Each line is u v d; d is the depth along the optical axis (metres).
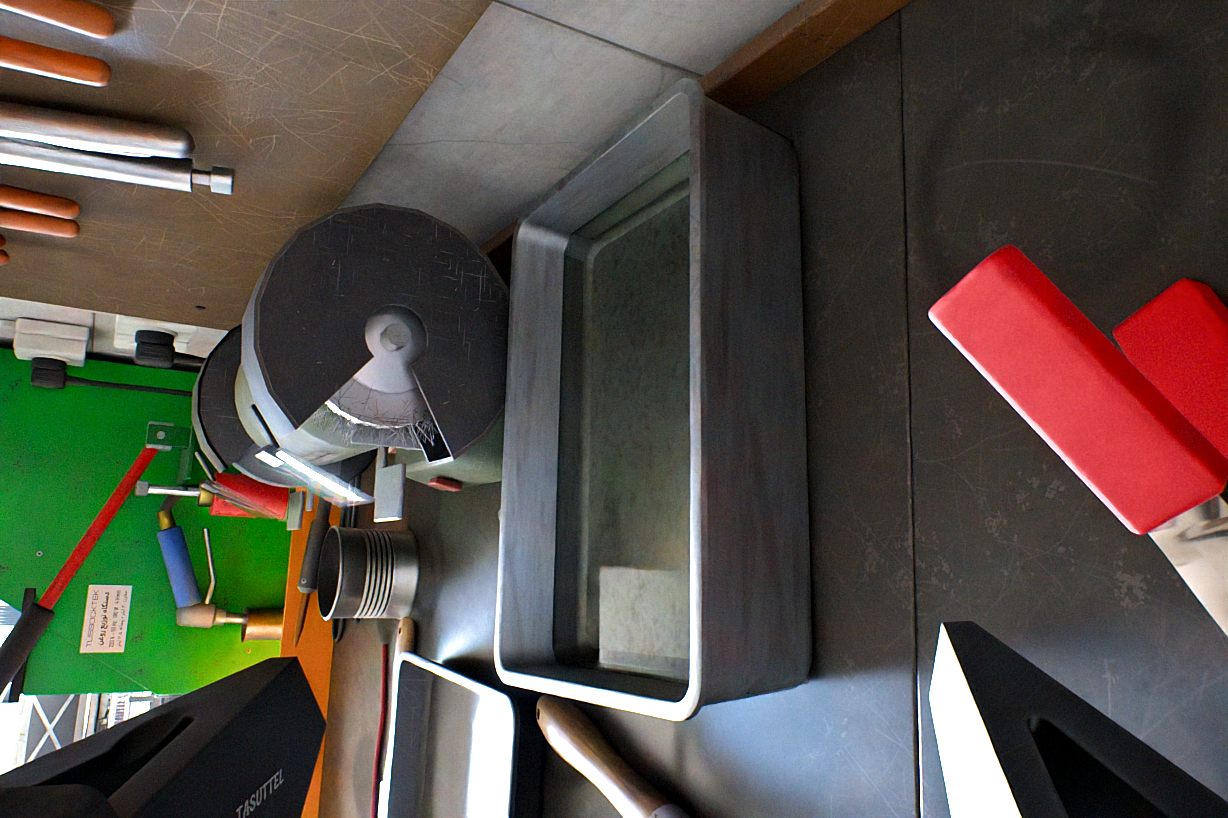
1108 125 0.299
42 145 0.482
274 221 0.621
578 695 0.421
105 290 0.800
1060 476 0.299
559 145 0.574
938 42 0.369
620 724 0.515
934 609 0.337
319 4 0.376
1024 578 0.306
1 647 1.032
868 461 0.374
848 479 0.383
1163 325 0.260
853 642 0.370
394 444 0.569
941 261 0.354
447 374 0.575
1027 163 0.325
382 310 0.570
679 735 0.465
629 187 0.498
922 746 0.334
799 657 0.379
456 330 0.582
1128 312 0.286
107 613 1.176
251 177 0.551
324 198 0.578
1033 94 0.326
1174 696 0.261
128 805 0.092
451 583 0.774
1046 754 0.111
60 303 0.847
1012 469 0.315
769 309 0.403
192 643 1.221
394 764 0.764
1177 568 0.203
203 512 1.250
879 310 0.379
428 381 0.568
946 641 0.122
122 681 1.185
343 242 0.553
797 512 0.393
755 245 0.405
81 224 0.640
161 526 1.189
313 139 0.498
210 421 0.771
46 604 1.058
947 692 0.123
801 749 0.388
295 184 0.558
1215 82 0.271
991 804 0.108
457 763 0.705
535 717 0.585
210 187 0.568
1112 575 0.280
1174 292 0.258
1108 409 0.200
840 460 0.389
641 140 0.450
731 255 0.395
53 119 0.460
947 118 0.360
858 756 0.360
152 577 1.208
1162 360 0.259
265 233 0.645
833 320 0.403
